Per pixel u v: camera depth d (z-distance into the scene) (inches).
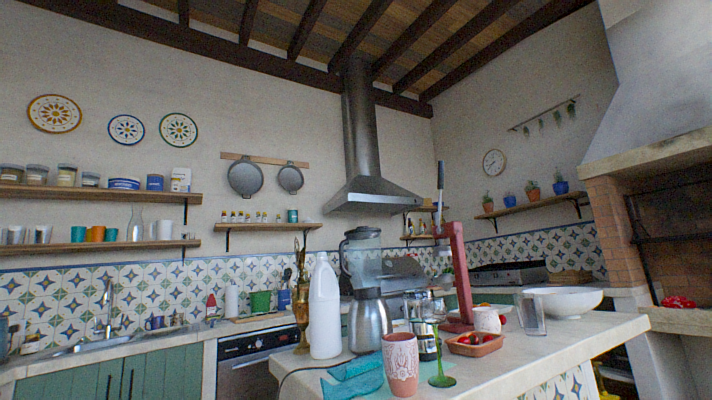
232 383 74.52
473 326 43.43
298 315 41.10
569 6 108.34
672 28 79.01
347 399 23.96
